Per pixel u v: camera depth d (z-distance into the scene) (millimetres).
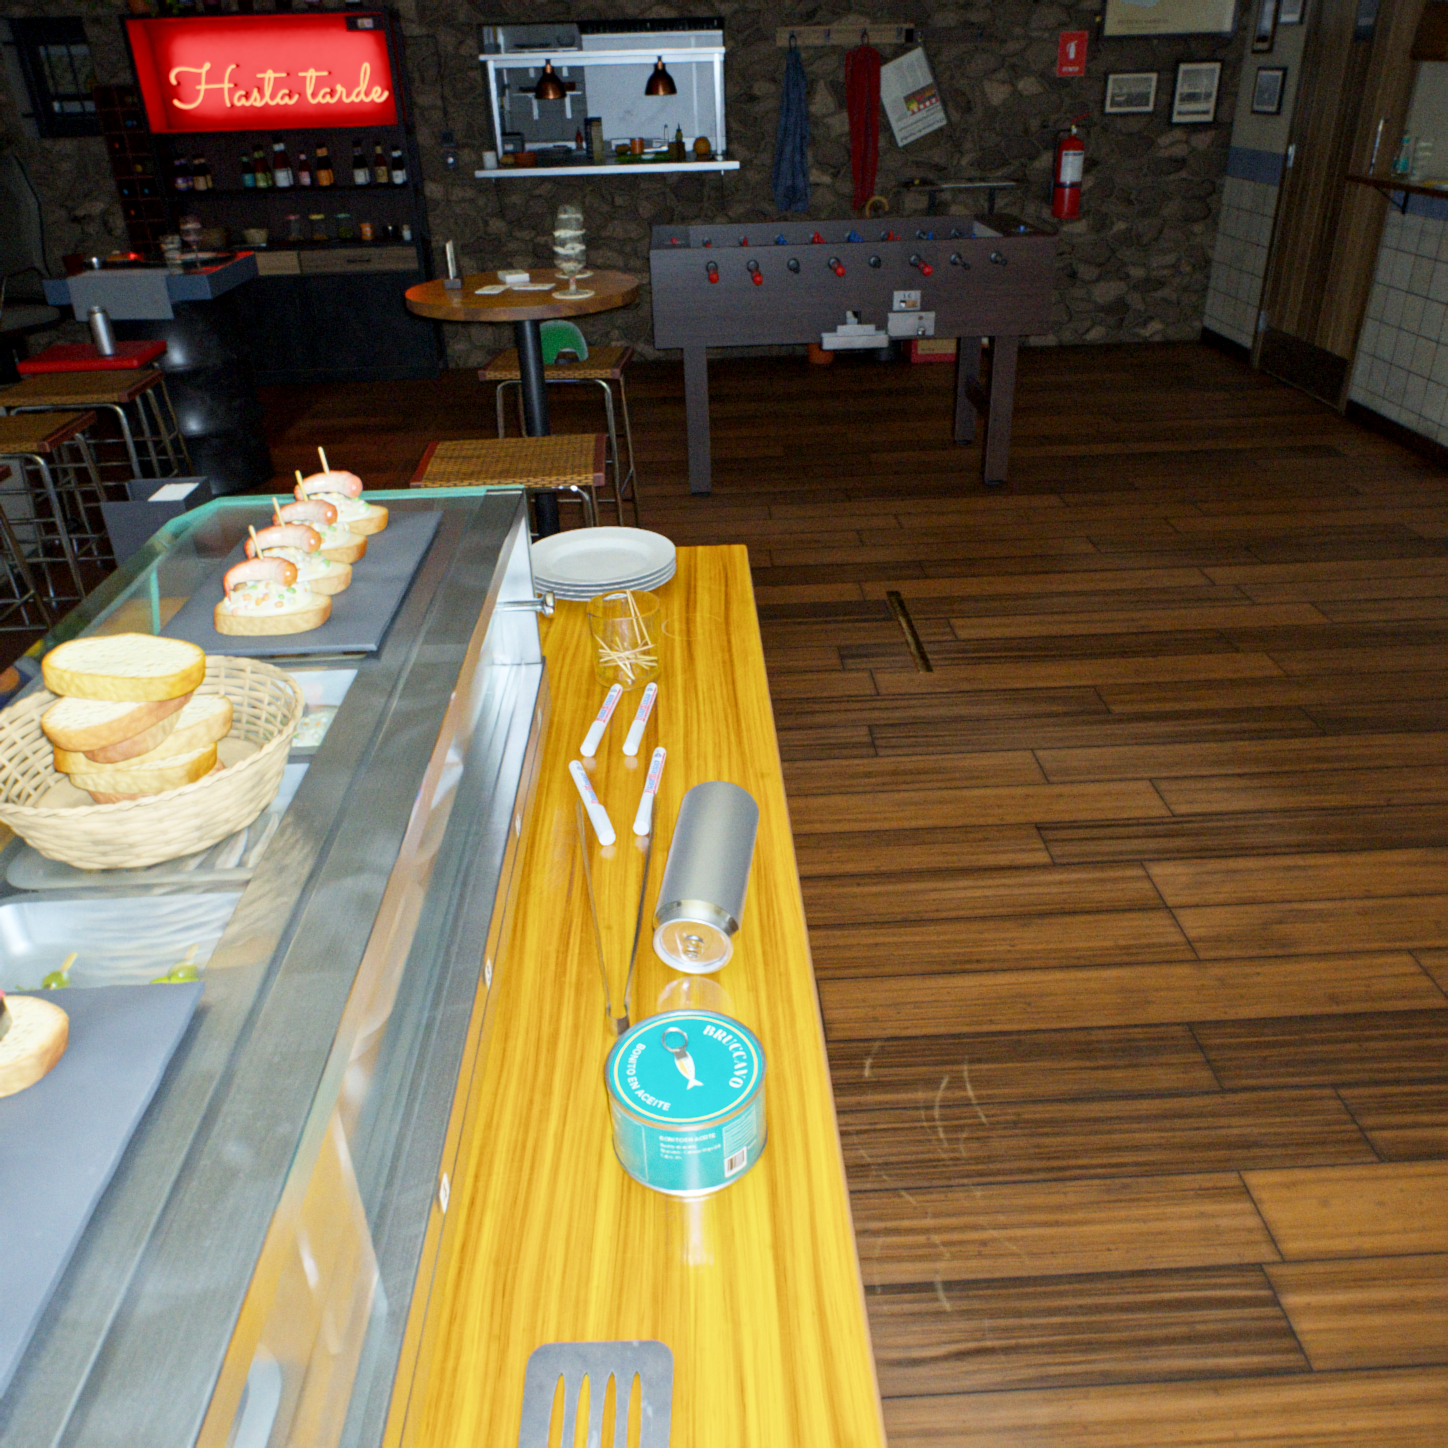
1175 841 2686
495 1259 697
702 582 1590
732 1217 717
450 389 6651
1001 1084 2069
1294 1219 1816
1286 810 2781
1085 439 5459
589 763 1187
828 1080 813
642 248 6857
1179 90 6577
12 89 6348
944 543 4354
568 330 3674
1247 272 6597
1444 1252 1759
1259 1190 1863
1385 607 3757
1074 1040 2156
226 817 617
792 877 1013
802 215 6811
